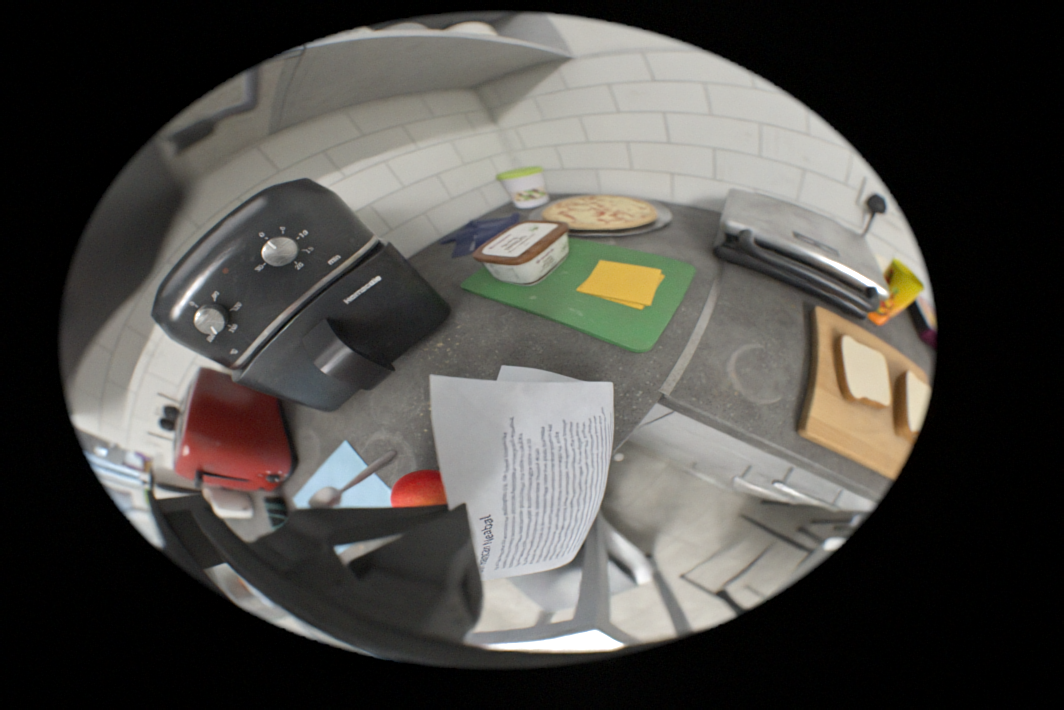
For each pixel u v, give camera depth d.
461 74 0.169
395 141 0.327
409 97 0.235
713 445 0.274
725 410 0.164
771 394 0.149
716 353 0.202
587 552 0.292
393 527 0.053
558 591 0.303
